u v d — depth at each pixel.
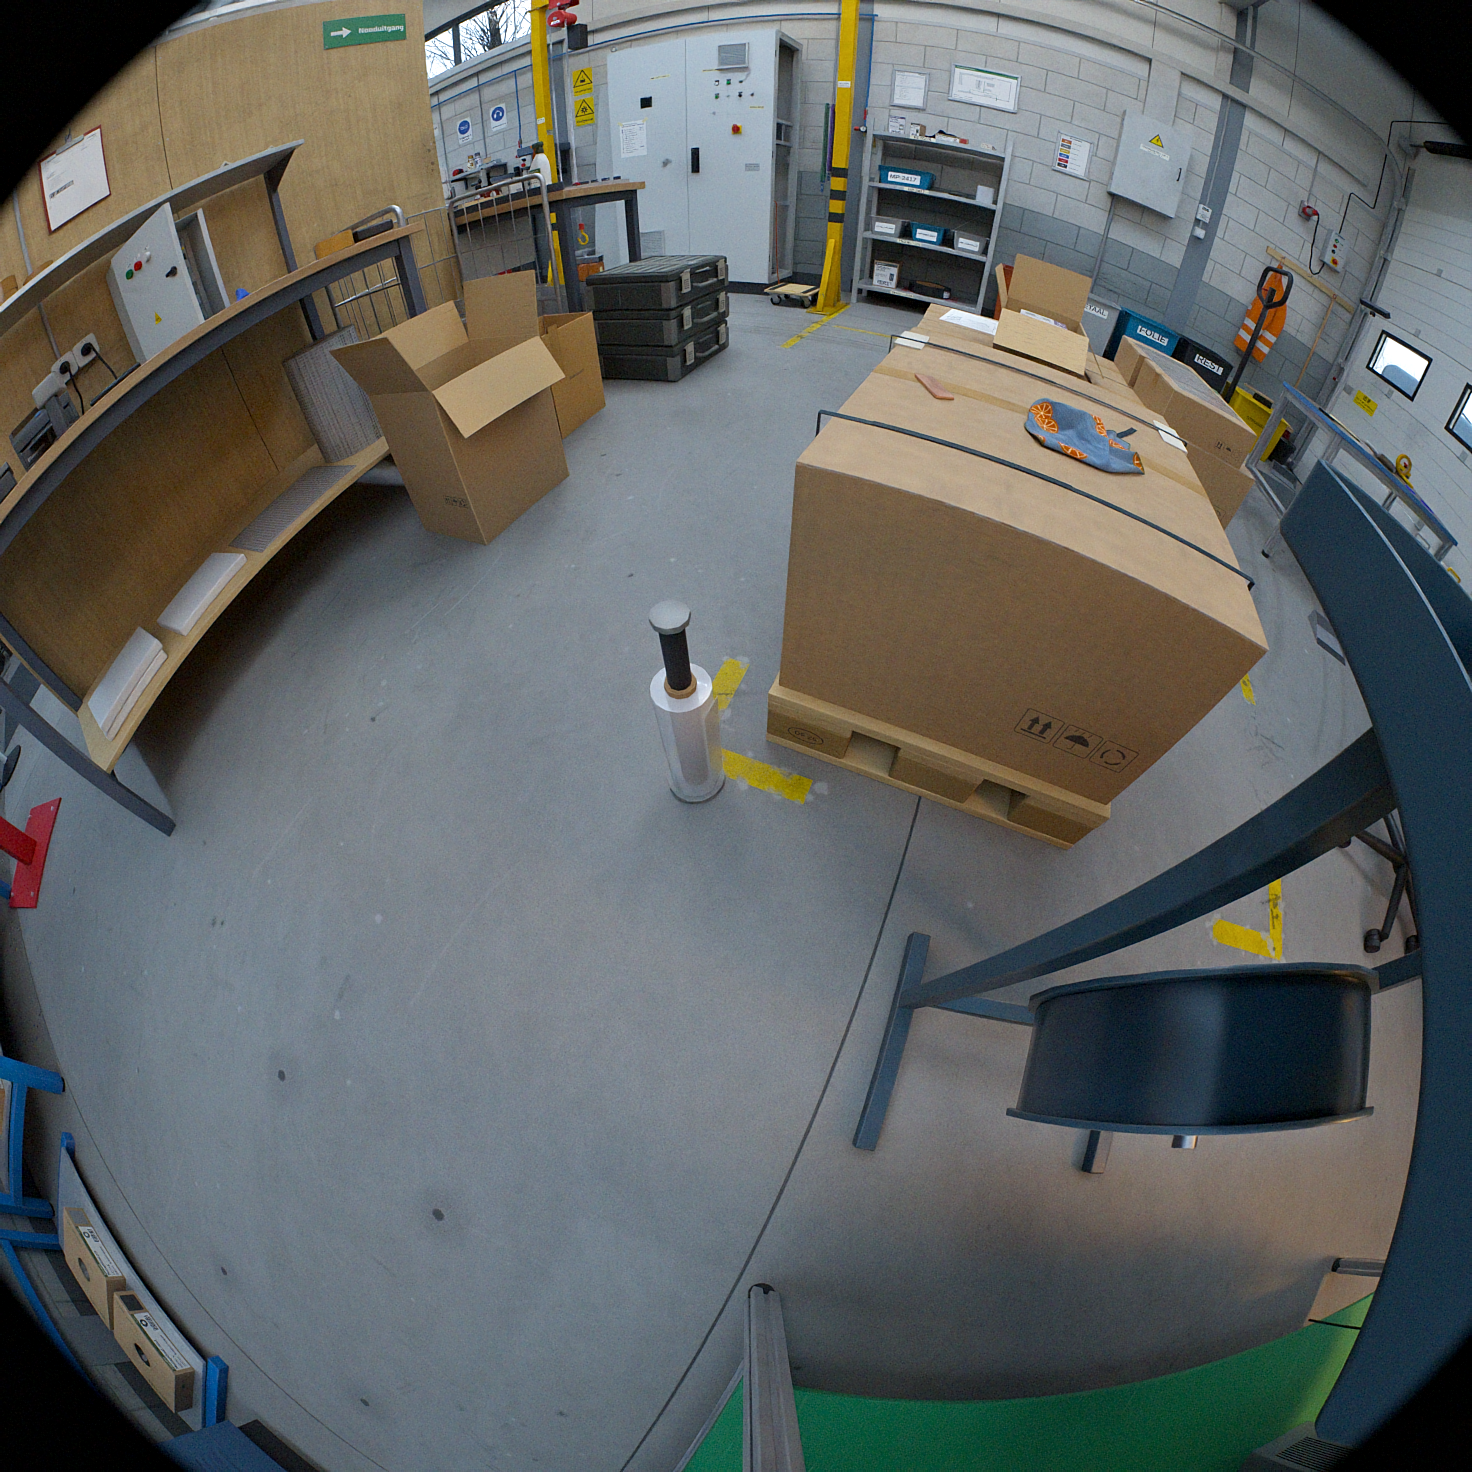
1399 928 0.684
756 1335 0.349
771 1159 0.609
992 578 0.536
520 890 0.812
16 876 0.559
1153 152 1.168
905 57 1.296
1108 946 0.278
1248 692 1.088
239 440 1.050
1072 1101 0.282
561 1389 0.351
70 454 0.288
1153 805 0.909
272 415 1.130
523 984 0.731
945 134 1.687
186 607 0.835
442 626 1.125
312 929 0.736
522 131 2.162
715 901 0.817
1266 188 0.905
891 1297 0.477
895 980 0.753
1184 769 0.955
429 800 0.890
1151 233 1.742
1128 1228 0.487
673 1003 0.731
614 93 1.605
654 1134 0.624
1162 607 0.455
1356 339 1.227
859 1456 0.202
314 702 1.007
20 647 0.430
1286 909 0.767
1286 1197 0.422
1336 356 1.509
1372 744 0.104
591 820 0.883
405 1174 0.537
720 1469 0.192
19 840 0.564
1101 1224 0.502
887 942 0.785
